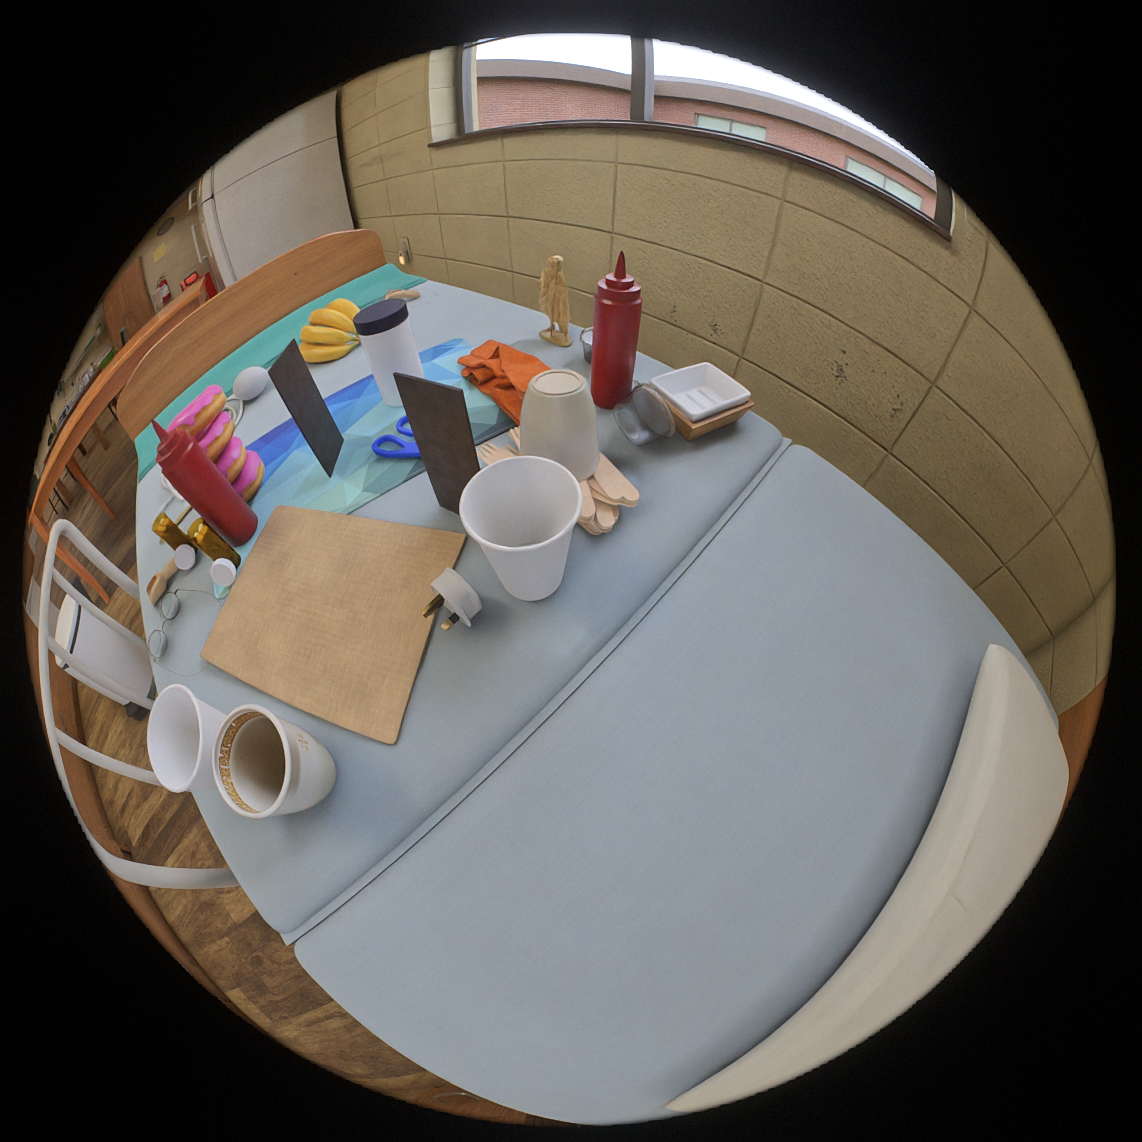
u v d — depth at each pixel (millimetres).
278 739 270
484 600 370
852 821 261
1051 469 320
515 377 477
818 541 404
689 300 776
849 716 310
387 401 501
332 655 337
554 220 811
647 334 937
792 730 308
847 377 635
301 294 778
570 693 341
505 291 1152
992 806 162
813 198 394
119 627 335
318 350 576
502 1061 154
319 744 268
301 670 328
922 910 144
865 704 314
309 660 333
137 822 554
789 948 208
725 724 314
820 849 253
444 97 544
